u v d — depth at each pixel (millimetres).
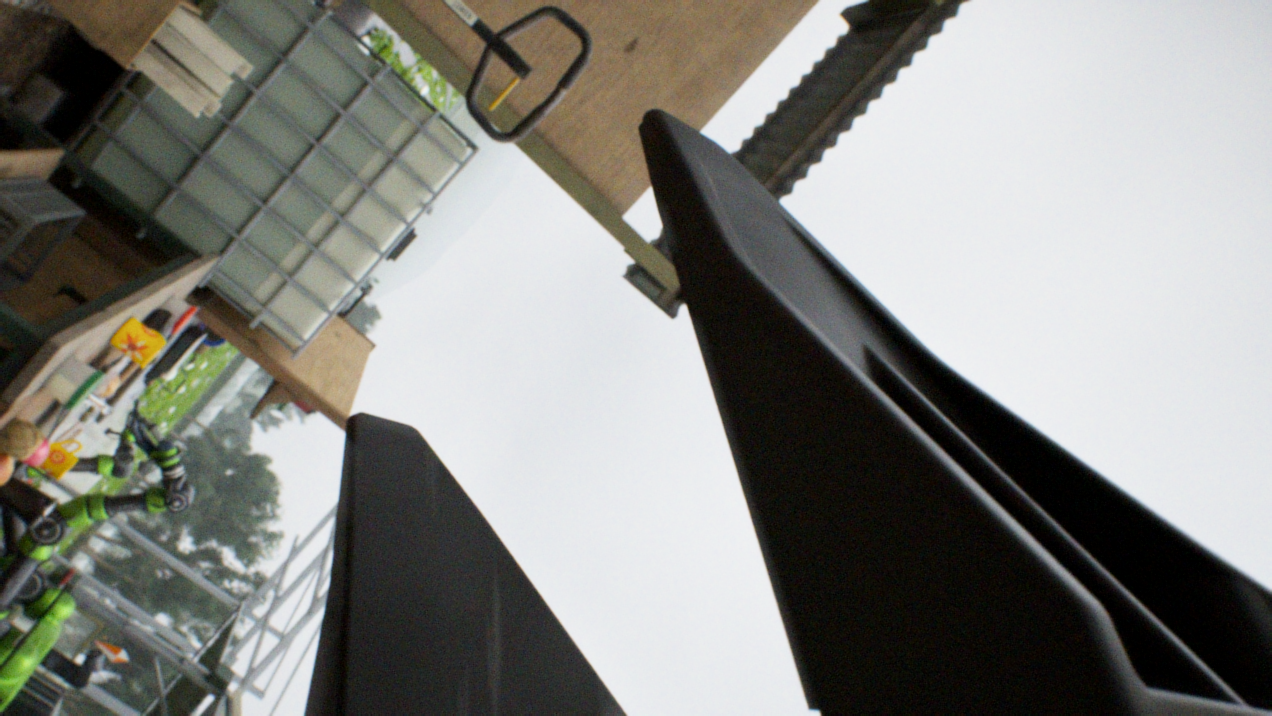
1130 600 77
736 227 102
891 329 110
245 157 3203
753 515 81
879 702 66
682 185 100
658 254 3435
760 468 81
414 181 3300
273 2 3092
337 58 3163
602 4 3220
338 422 3504
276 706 7653
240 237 3245
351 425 154
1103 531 107
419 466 157
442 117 3326
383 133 3244
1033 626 59
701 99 3348
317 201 3248
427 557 149
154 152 3160
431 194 3296
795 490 77
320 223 3293
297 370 3562
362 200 3273
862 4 3887
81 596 4894
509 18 3190
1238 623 100
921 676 64
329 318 3362
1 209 2825
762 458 81
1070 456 106
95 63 3466
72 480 14992
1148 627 75
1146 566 106
